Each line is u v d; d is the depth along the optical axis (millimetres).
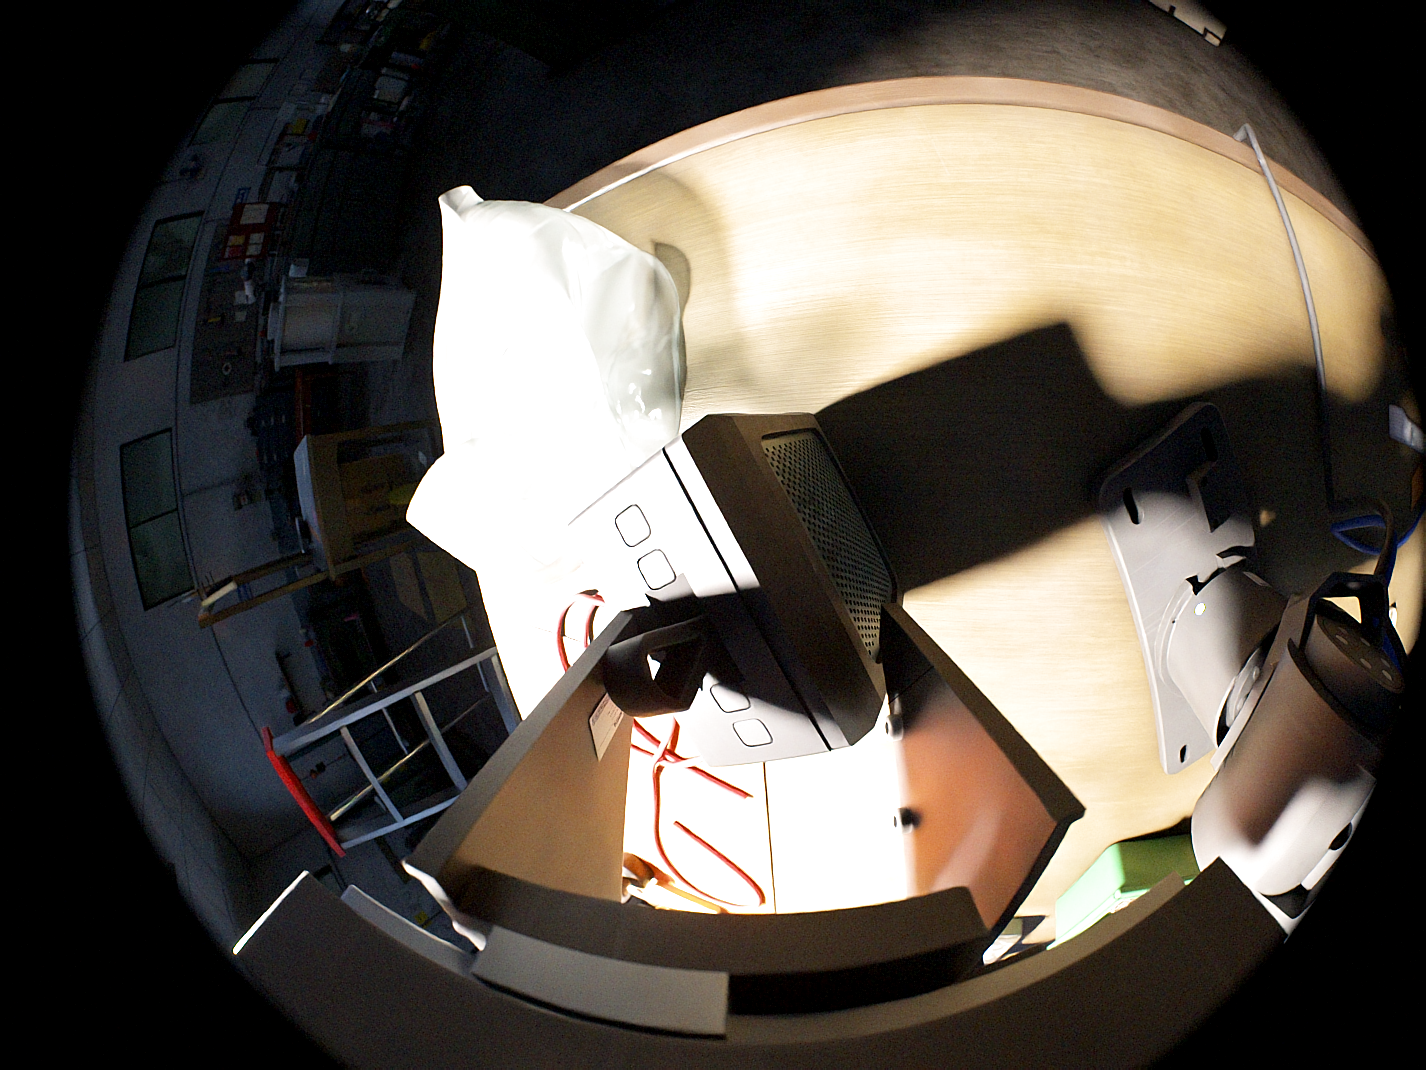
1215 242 69
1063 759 153
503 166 1191
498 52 1060
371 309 1471
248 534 2015
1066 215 105
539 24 636
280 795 1713
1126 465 113
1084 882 143
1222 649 72
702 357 186
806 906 262
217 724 1224
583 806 56
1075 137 88
